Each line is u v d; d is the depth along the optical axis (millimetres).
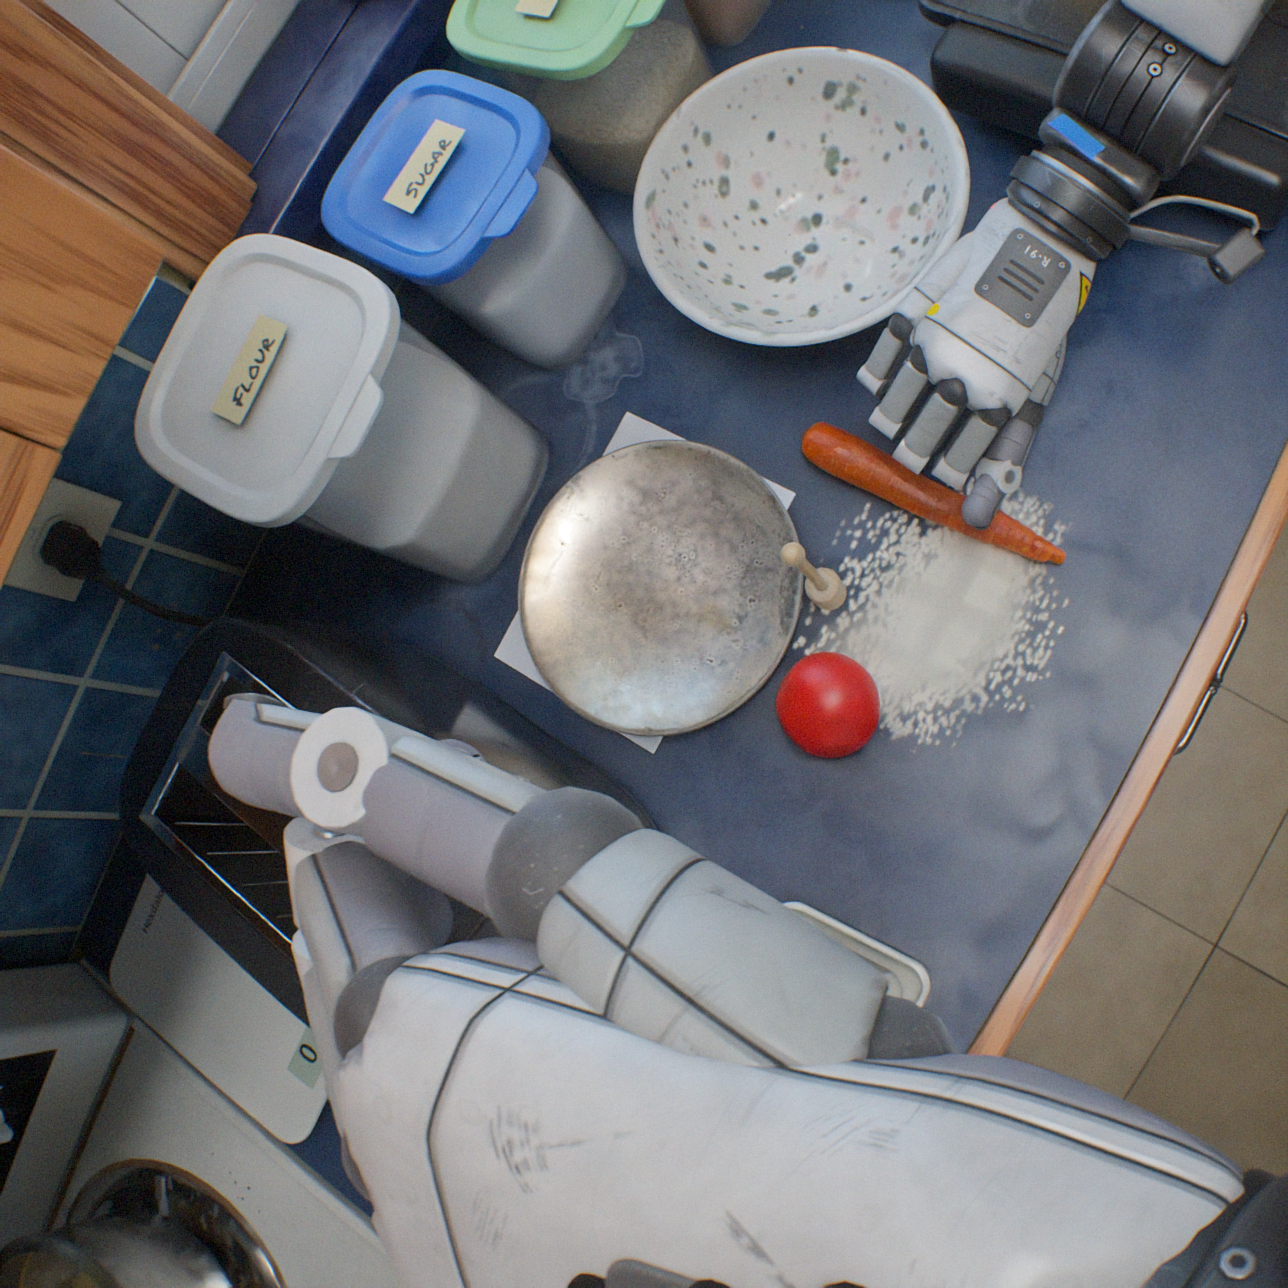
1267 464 589
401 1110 119
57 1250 642
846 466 643
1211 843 1378
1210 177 560
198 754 557
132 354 617
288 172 621
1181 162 481
